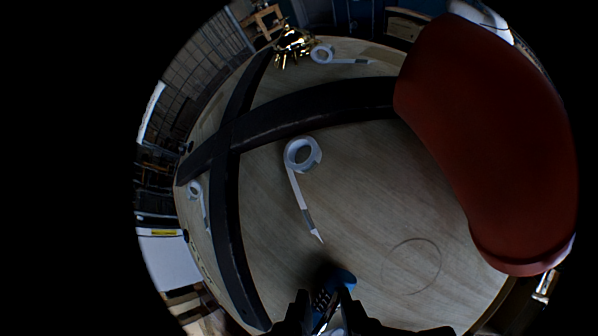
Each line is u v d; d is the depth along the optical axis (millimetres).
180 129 1200
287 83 158
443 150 60
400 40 967
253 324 84
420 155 131
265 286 117
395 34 783
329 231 125
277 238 126
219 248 102
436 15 385
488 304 90
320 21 1141
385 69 152
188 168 127
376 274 116
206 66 1543
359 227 124
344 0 544
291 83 157
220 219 107
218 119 165
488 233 51
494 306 91
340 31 1062
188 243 131
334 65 158
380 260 118
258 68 149
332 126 140
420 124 64
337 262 120
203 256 125
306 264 121
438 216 121
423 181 127
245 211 132
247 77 144
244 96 135
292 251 123
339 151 135
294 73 162
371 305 110
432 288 109
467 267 109
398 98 63
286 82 159
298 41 126
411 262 116
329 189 130
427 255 116
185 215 141
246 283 104
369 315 108
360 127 138
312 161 119
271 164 138
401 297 110
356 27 972
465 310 96
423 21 558
